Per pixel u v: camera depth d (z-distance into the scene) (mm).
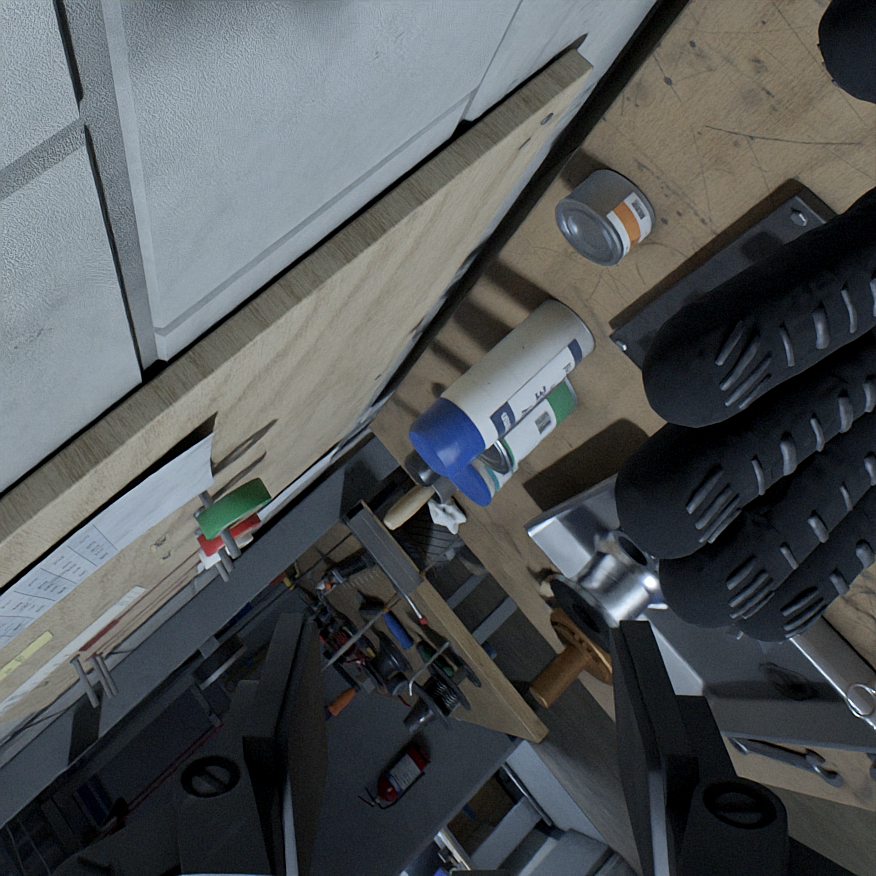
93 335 392
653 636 180
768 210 697
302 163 411
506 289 1099
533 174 983
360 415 1889
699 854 134
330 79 358
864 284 263
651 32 789
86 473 481
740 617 288
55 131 247
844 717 991
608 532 1240
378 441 2225
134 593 1150
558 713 5841
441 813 6715
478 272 1333
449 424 950
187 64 271
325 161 432
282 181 411
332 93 371
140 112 273
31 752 1935
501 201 764
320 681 198
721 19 633
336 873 6543
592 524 1275
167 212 346
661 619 1270
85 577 731
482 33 449
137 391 500
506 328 1156
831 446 290
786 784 1254
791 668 1057
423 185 556
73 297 345
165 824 156
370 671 3182
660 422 990
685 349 255
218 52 278
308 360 697
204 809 151
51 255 304
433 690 2418
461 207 649
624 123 770
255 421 747
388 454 2213
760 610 303
